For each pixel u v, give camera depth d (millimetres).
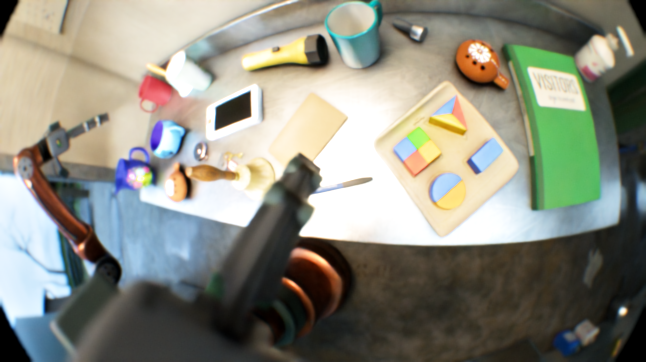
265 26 382
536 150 214
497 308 832
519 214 231
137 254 2139
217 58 474
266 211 90
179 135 469
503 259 876
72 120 322
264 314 639
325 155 346
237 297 51
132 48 366
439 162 274
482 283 904
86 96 361
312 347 1202
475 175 249
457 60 262
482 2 229
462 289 944
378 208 311
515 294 799
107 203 2823
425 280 1031
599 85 143
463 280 951
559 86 192
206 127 453
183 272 1702
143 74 518
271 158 380
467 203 249
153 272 1946
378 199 312
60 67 223
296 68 383
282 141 371
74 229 224
